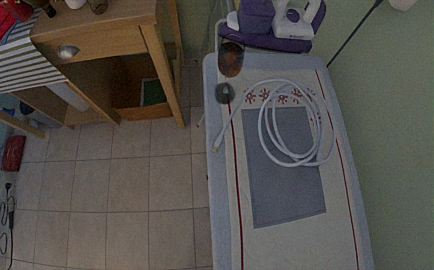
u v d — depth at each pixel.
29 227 0.918
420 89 0.233
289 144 0.339
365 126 0.370
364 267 0.271
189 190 1.125
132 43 0.527
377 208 0.333
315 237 0.287
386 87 0.306
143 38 0.524
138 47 0.546
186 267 0.975
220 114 0.350
